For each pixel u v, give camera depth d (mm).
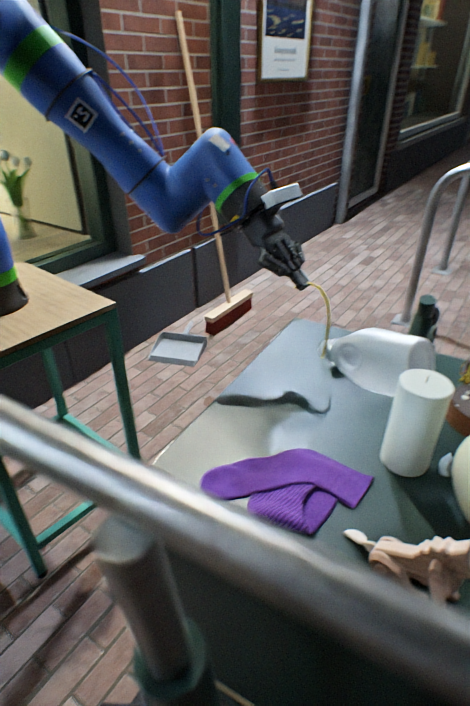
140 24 1760
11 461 1624
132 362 2165
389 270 3141
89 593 1212
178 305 2476
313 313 2596
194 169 869
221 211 895
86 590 1219
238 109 2379
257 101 2557
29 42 760
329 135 3470
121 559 160
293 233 3401
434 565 476
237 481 662
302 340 1020
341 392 855
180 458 710
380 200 4793
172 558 634
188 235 2407
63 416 1627
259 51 2420
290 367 927
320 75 3068
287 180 3132
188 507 153
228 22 2105
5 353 926
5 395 1730
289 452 714
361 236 3779
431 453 663
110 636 1122
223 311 2385
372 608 125
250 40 2343
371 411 808
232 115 2340
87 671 1058
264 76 2526
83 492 170
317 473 669
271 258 853
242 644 655
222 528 146
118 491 162
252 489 650
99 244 2049
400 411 633
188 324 2362
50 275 1247
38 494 1498
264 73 2517
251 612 593
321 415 799
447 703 472
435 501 639
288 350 983
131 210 2016
